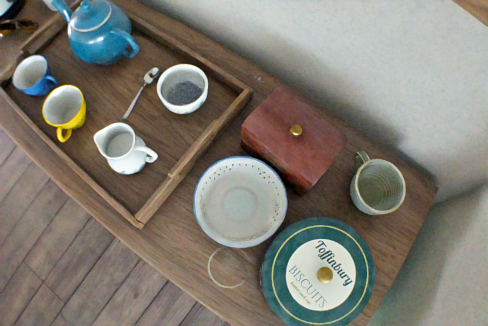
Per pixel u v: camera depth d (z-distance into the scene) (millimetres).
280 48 632
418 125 554
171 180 560
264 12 569
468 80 400
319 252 500
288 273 490
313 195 609
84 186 602
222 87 662
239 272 564
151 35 692
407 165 633
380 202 597
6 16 719
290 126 525
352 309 473
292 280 486
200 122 637
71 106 630
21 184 1487
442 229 612
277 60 673
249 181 601
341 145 518
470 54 365
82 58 609
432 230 653
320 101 700
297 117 530
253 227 576
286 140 517
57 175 607
